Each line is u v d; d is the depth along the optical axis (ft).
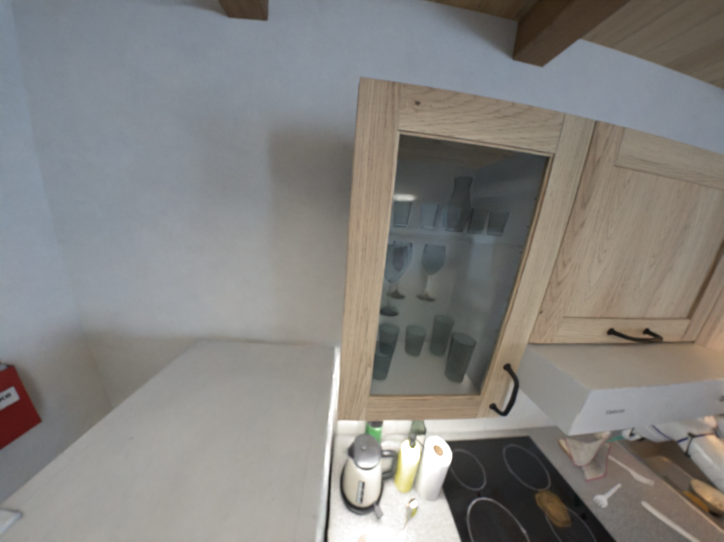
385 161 1.037
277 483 1.102
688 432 1.744
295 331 2.480
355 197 1.075
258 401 1.620
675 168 1.133
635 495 2.232
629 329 1.446
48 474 0.952
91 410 2.382
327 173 2.031
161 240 2.099
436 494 2.204
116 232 2.045
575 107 1.989
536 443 2.947
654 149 1.095
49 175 1.849
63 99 1.690
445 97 0.973
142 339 2.391
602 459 2.523
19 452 1.695
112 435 1.215
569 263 1.258
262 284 2.297
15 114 1.601
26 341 1.792
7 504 0.802
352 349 1.324
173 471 1.087
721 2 1.257
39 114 1.702
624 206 1.205
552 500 2.222
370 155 1.025
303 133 1.922
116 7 1.541
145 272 2.177
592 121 1.037
